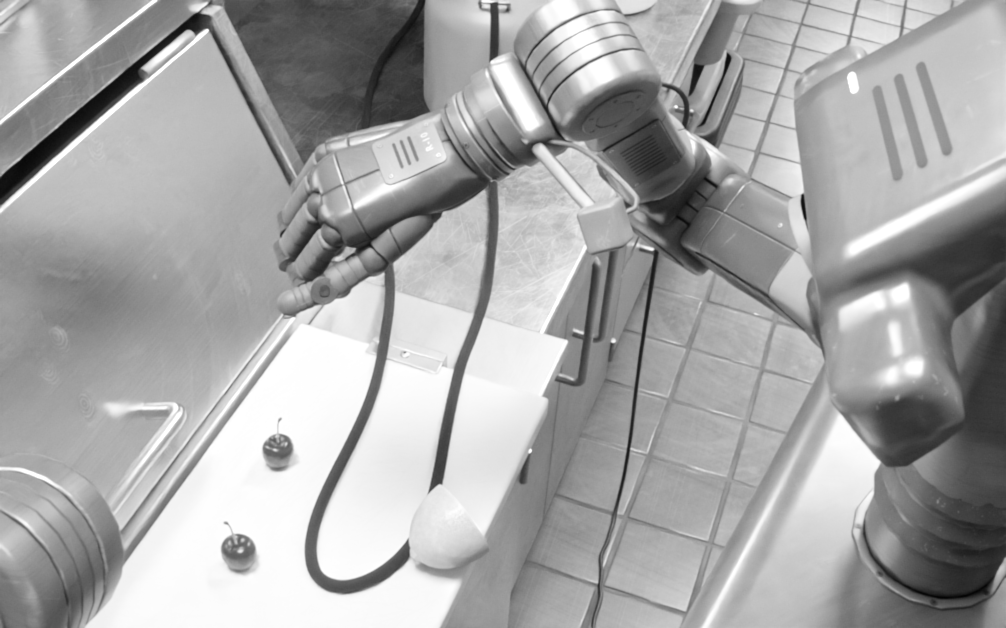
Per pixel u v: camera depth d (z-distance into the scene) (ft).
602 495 6.953
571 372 5.676
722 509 6.916
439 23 4.154
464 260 3.873
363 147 2.259
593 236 2.057
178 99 3.034
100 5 2.889
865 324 1.009
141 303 2.874
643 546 6.679
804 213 1.244
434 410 3.181
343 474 2.994
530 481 5.405
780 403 7.601
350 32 5.004
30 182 2.588
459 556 2.688
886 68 1.181
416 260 3.860
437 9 4.157
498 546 3.860
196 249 3.063
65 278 2.661
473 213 4.068
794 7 11.996
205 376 3.060
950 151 1.016
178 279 2.996
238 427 3.094
